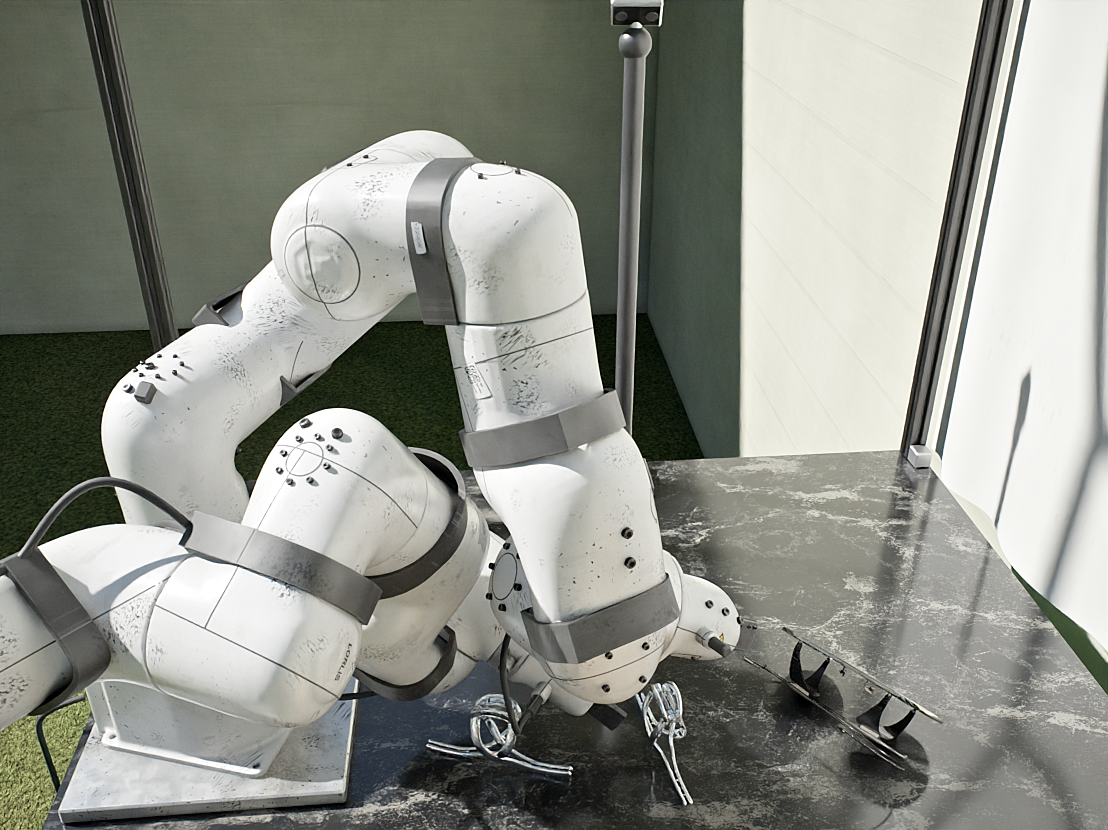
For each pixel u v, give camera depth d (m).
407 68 3.241
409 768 0.737
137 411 0.619
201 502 0.652
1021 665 0.830
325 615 0.492
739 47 2.275
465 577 0.636
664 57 3.171
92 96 3.203
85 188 3.337
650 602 0.545
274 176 3.369
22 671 0.484
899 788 0.721
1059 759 0.744
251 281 0.724
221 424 0.650
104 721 0.743
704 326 2.753
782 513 1.022
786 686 0.809
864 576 0.933
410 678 0.656
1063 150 0.860
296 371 0.723
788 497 1.047
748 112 2.222
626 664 0.558
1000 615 0.885
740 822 0.696
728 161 2.416
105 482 0.502
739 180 2.322
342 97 3.267
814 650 0.846
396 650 0.622
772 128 2.047
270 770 0.719
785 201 1.980
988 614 0.886
